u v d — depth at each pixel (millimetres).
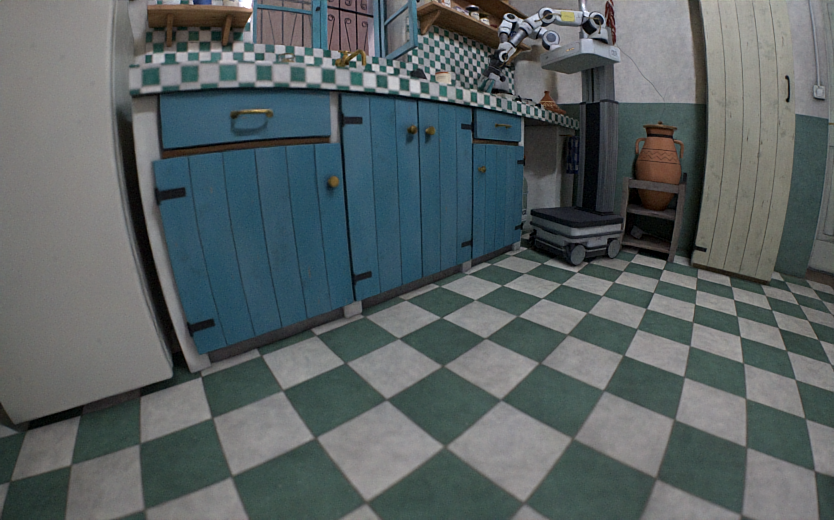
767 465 321
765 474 307
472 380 784
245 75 696
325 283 1017
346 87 895
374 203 1082
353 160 990
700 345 767
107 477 397
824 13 620
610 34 1323
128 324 606
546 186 2112
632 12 1530
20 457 334
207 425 606
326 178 942
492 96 1358
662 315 983
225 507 415
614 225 1553
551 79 2181
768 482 288
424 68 1792
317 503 452
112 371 583
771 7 673
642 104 1712
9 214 368
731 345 724
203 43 1005
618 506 384
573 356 836
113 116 519
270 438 594
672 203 1722
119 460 448
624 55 1692
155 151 624
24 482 286
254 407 684
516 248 1836
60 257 471
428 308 1192
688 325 888
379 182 1075
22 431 403
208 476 473
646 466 444
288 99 805
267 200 836
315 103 860
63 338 489
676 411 555
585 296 1203
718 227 1246
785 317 776
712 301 1021
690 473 393
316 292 1001
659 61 1522
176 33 919
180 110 625
